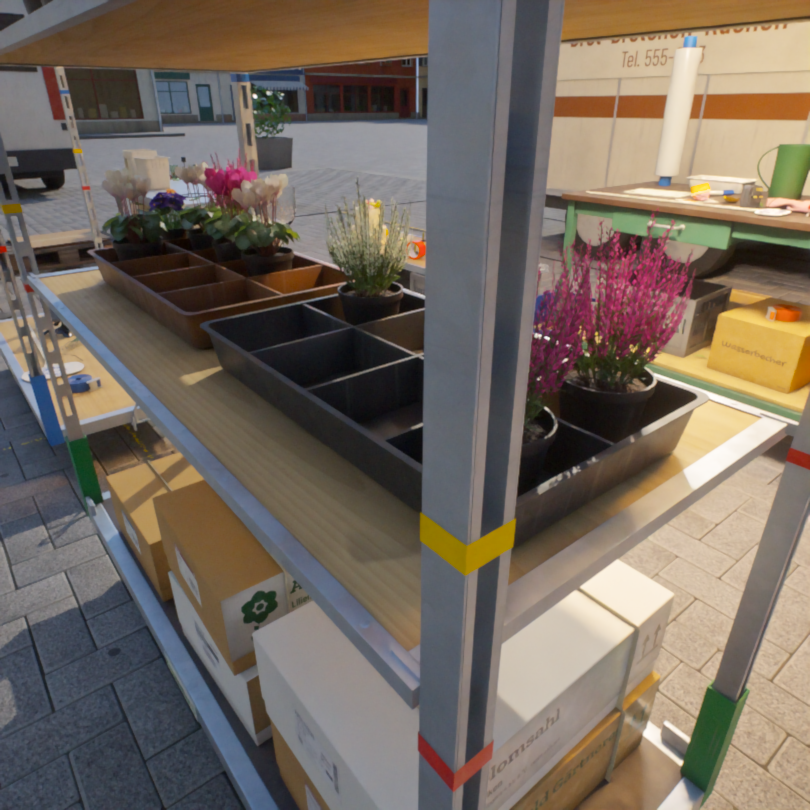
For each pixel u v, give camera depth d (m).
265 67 1.227
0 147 1.148
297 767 0.783
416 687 0.360
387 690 0.680
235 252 1.126
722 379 2.066
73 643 1.369
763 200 2.088
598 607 0.792
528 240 0.218
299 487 0.554
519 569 0.455
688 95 2.300
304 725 0.684
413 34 0.669
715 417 0.675
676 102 2.316
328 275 1.064
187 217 1.200
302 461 0.594
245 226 1.040
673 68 2.297
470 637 0.292
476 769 0.349
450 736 0.324
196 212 1.209
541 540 0.485
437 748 0.341
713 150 3.765
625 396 0.537
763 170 3.579
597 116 4.300
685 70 2.264
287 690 0.700
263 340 0.835
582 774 0.812
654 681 0.864
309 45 0.786
